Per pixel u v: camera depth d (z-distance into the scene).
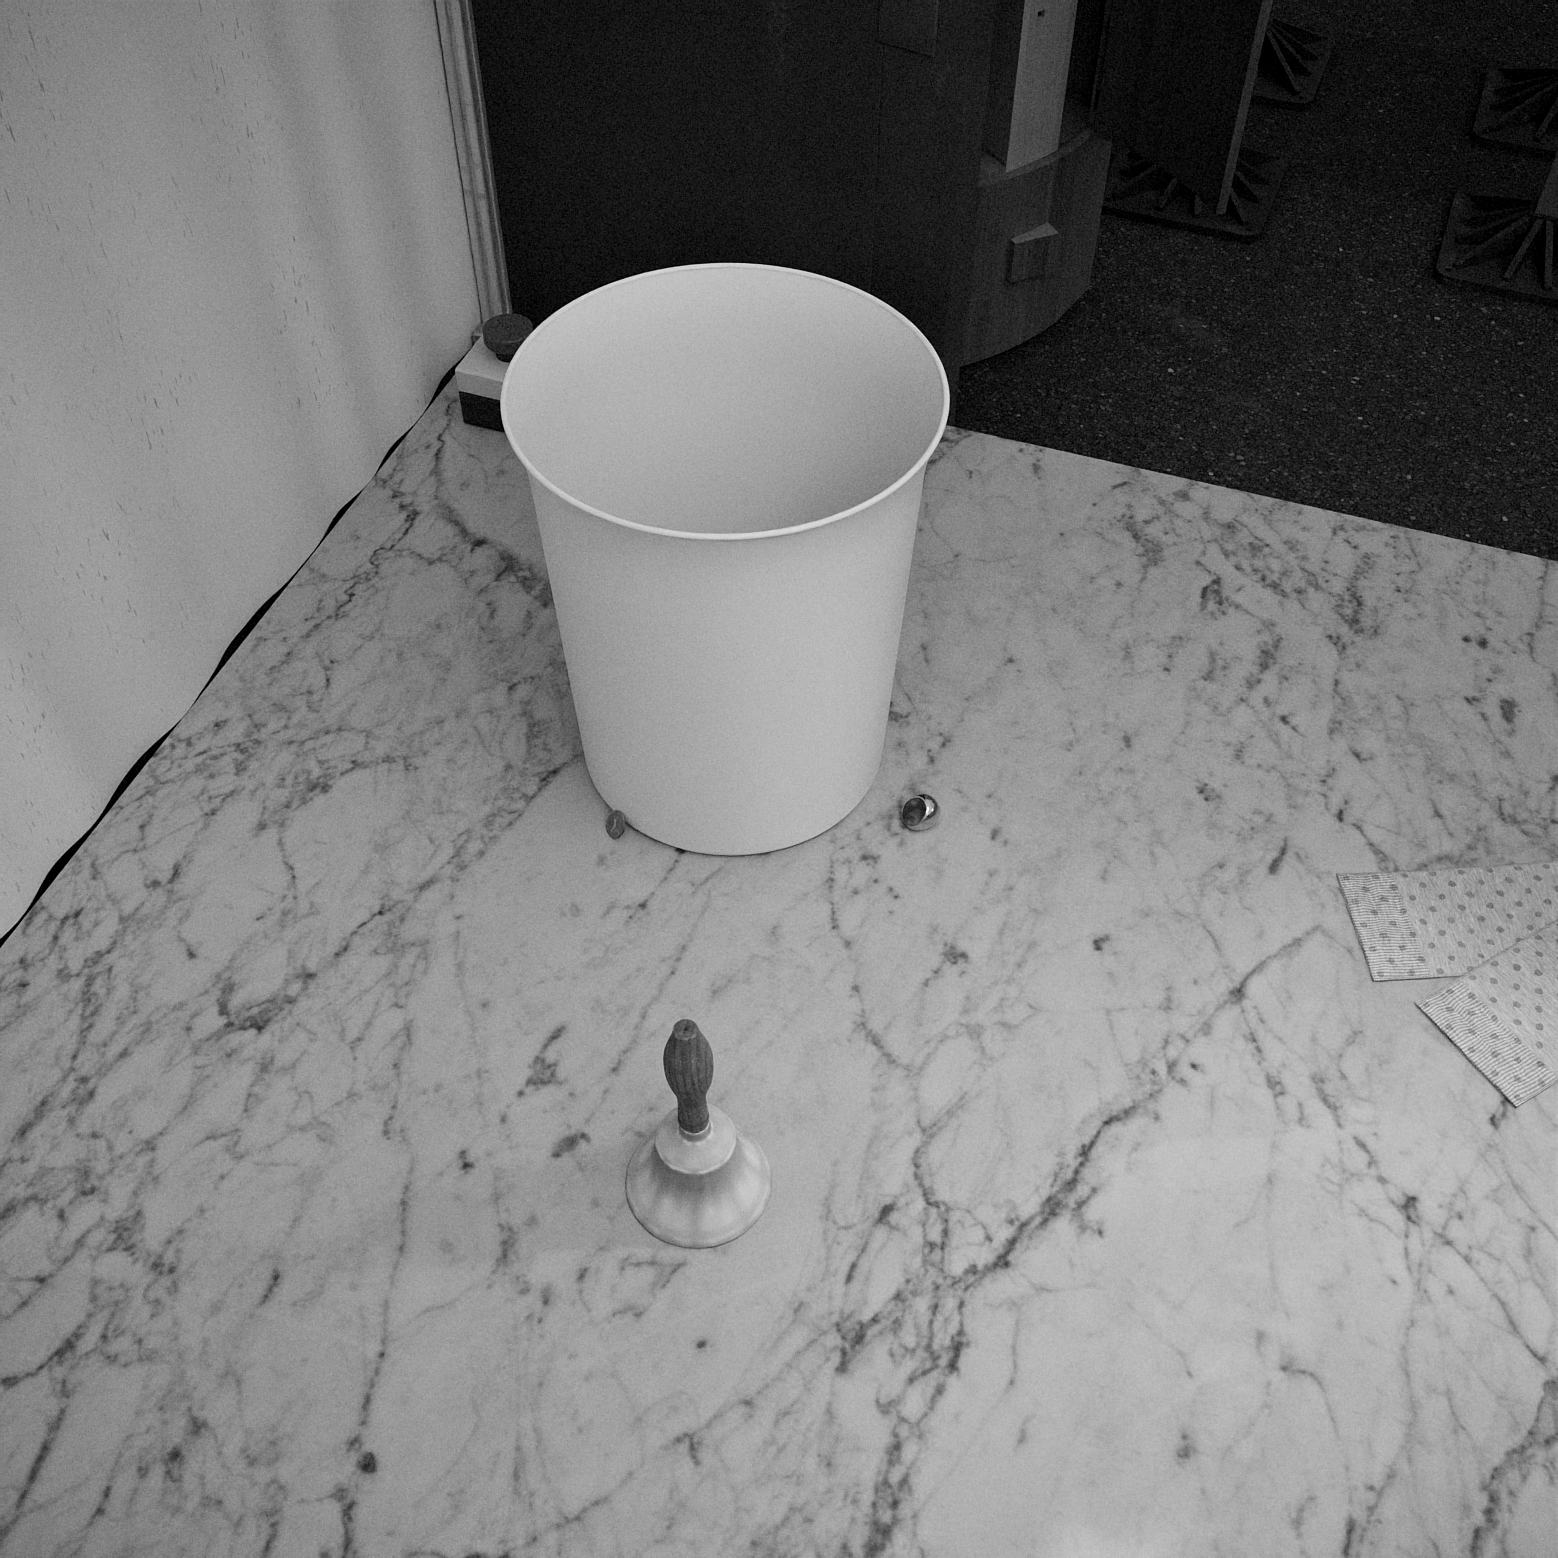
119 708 1.161
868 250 1.805
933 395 0.996
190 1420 0.907
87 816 1.153
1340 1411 0.912
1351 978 1.086
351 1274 0.959
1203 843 1.155
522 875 1.136
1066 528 1.355
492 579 1.315
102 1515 0.876
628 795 1.127
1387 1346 0.934
